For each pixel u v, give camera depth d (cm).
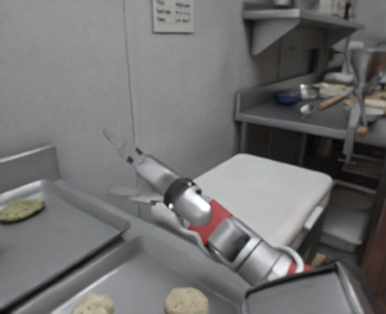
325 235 161.7
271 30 144.6
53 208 67.6
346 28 241.9
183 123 122.9
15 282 47.1
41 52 71.8
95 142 90.5
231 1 130.1
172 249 51.1
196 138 133.1
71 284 44.5
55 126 79.2
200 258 52.7
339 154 291.7
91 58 83.0
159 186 43.0
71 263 47.9
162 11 99.1
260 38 149.1
